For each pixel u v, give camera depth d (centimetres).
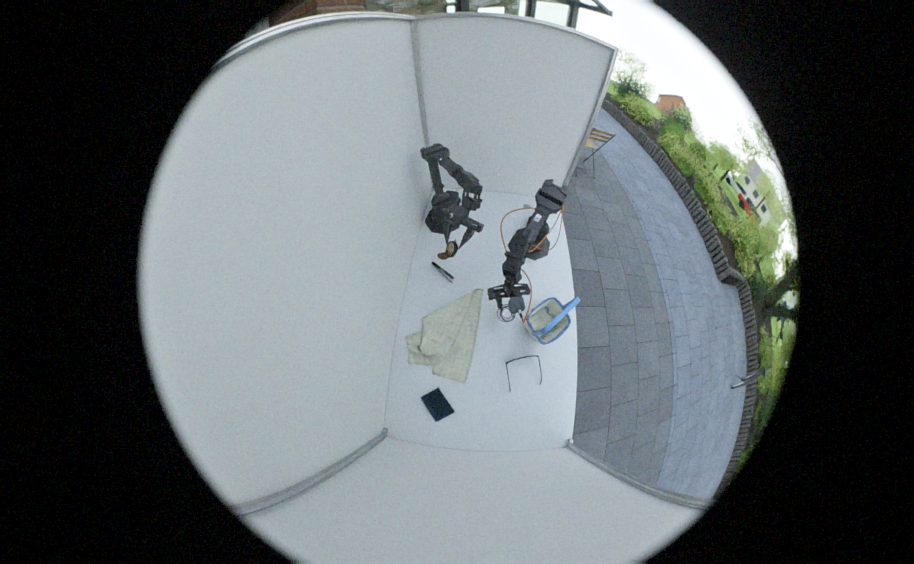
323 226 35.1
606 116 443.5
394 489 30.8
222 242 12.3
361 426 50.4
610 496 21.6
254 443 11.7
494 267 100.0
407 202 84.0
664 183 293.1
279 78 10.0
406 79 50.9
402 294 91.5
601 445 120.0
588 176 262.5
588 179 258.9
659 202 256.7
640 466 98.7
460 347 83.4
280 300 25.0
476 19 31.7
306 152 24.6
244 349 16.2
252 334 18.3
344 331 46.3
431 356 81.3
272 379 21.0
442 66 53.9
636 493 17.6
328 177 33.1
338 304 43.5
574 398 74.0
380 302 68.4
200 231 8.1
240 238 15.6
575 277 189.3
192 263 7.3
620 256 201.7
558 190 63.8
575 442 124.7
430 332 85.3
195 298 7.9
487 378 78.9
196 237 7.6
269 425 17.0
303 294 31.1
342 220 41.6
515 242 63.3
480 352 83.5
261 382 18.3
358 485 27.6
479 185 59.4
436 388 75.9
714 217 219.4
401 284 89.1
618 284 186.7
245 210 15.5
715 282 189.9
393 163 62.7
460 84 62.3
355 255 49.7
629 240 212.7
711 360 135.5
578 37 30.2
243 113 7.9
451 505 28.0
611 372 149.5
